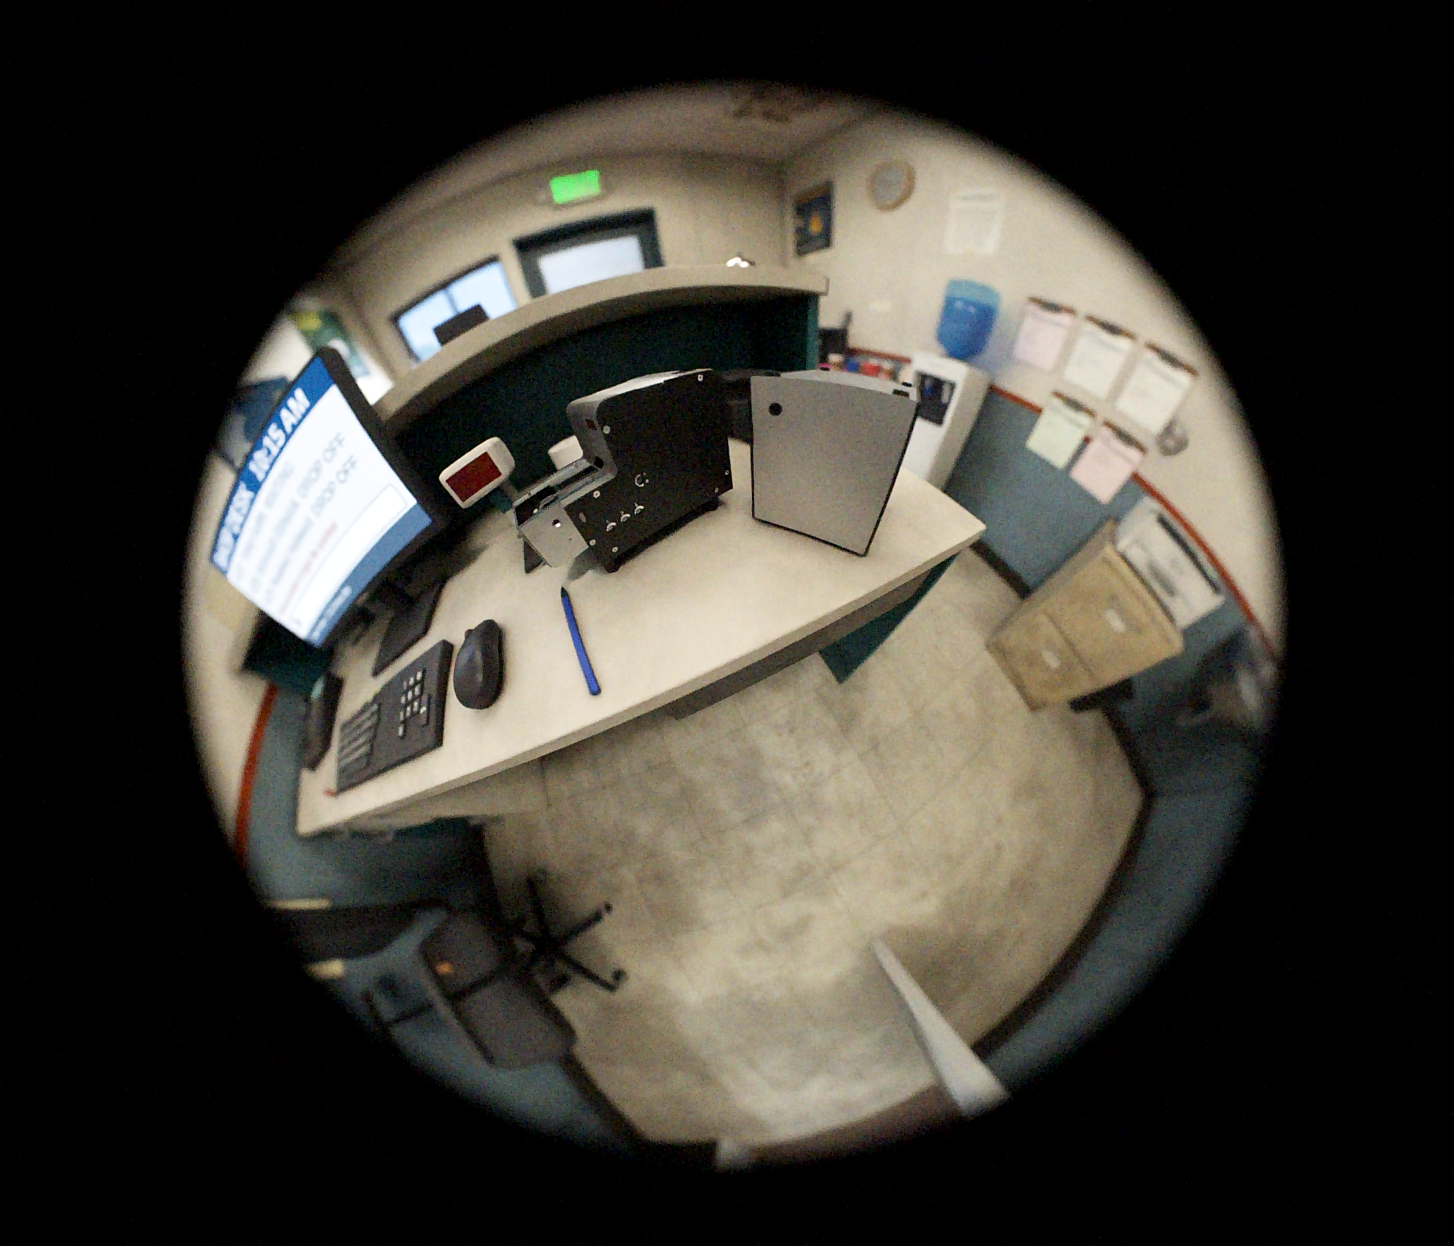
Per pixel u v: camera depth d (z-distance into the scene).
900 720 0.807
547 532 0.183
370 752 0.129
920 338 0.731
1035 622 0.621
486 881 0.488
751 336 0.389
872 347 1.007
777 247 0.758
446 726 0.168
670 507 0.238
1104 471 0.341
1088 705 0.546
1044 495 0.665
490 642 0.191
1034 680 0.669
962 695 0.811
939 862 0.514
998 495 0.907
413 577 0.360
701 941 0.470
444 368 0.117
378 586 0.186
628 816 0.716
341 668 0.243
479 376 0.221
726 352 0.409
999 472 0.838
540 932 0.367
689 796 0.750
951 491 1.178
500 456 0.160
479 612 0.248
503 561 0.299
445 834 0.466
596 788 0.769
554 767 0.809
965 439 0.892
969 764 0.671
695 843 0.664
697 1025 0.257
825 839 0.635
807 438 0.166
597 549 0.212
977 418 0.782
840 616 0.225
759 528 0.263
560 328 0.199
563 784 0.774
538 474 0.454
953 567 1.158
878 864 0.560
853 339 1.065
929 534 0.245
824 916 0.491
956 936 0.333
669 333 0.334
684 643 0.199
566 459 0.341
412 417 0.168
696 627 0.205
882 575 0.218
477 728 0.168
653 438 0.176
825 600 0.208
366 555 0.151
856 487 0.177
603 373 0.353
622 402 0.139
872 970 0.340
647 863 0.627
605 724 0.182
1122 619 0.290
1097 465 0.360
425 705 0.161
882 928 0.428
